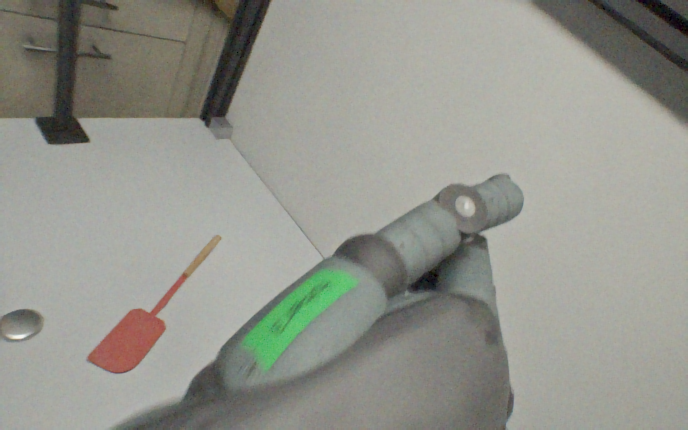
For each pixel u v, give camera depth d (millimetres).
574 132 449
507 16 462
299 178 753
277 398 62
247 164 833
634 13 362
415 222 97
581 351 505
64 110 577
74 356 421
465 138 530
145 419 61
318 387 63
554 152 467
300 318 72
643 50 394
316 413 60
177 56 1044
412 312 80
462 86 515
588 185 453
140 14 888
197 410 61
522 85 470
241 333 75
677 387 448
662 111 396
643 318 452
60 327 432
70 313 447
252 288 617
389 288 87
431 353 71
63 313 443
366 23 580
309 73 672
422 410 66
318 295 76
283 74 711
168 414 61
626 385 481
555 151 466
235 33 716
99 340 445
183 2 935
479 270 102
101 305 472
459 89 519
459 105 524
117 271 512
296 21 661
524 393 570
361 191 666
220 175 759
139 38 932
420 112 562
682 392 446
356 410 62
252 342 70
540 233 500
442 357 72
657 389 461
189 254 594
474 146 525
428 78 542
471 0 482
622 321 467
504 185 113
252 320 77
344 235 716
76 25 496
